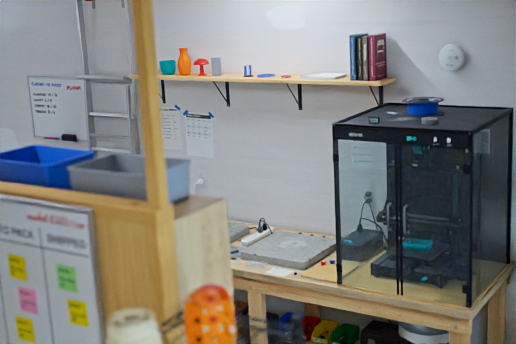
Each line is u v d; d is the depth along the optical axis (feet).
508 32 12.549
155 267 6.789
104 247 7.088
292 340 6.451
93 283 7.216
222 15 15.430
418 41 13.388
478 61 12.911
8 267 7.846
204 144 16.381
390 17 13.564
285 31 14.745
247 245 14.698
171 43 16.266
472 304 11.557
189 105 16.371
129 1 16.428
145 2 6.309
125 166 8.015
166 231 6.769
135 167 7.949
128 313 5.828
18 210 7.565
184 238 7.043
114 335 5.640
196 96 16.219
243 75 15.204
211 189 16.549
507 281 13.397
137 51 6.416
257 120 15.532
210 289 6.121
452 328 11.737
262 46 15.091
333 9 14.113
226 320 5.883
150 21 6.377
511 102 12.768
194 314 5.838
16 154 8.576
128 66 17.041
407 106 13.269
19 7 18.465
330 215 15.105
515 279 13.392
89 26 17.399
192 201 7.498
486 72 12.879
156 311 6.901
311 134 14.935
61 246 7.342
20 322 7.934
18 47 18.786
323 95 14.609
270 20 14.868
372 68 13.351
